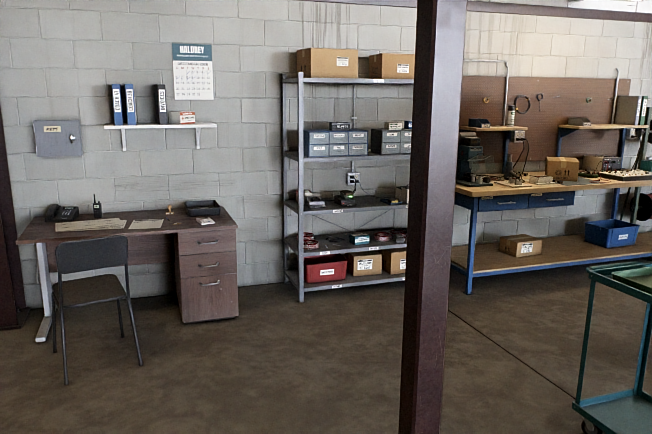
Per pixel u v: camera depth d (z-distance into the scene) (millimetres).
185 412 2927
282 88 4492
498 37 5089
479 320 4135
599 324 4081
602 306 4425
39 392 3108
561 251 5241
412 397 1637
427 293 1557
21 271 4183
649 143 5990
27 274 4211
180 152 4382
